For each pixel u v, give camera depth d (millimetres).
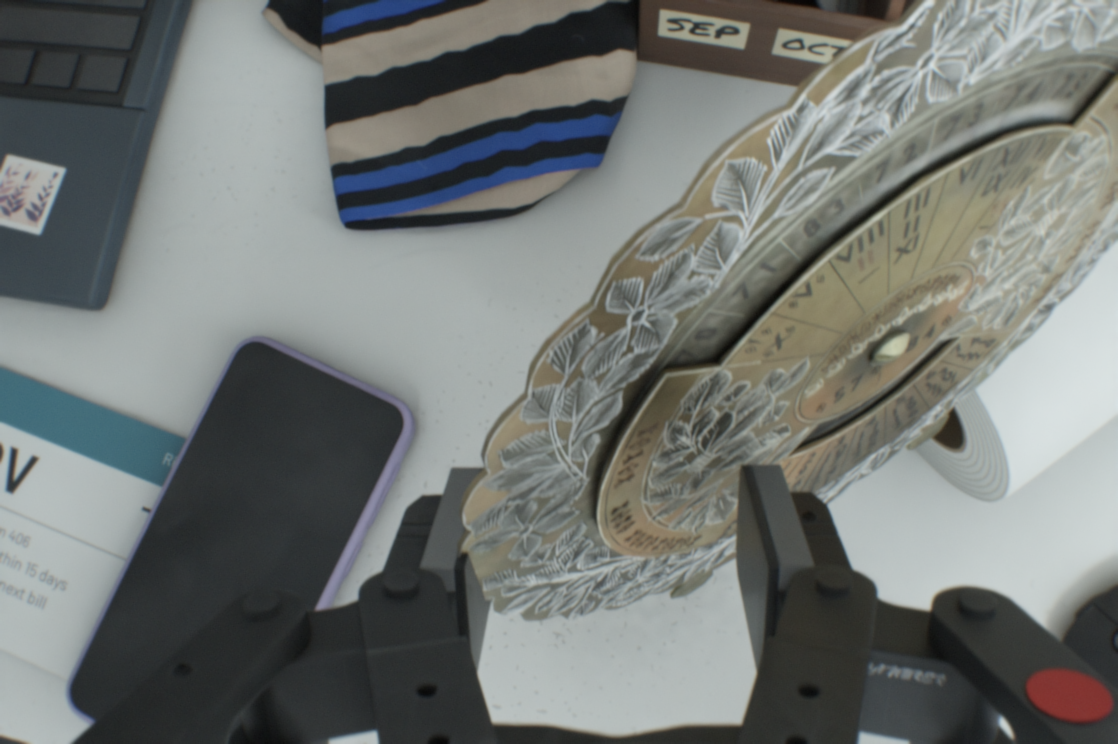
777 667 116
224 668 127
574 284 387
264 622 137
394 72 398
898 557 359
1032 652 123
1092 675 118
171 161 409
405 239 395
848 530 362
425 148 388
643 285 121
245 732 143
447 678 117
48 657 369
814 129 115
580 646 360
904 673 133
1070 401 294
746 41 373
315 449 368
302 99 411
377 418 369
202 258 399
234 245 400
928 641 135
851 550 361
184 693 123
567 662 359
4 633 372
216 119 412
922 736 135
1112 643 336
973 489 332
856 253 141
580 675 358
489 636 363
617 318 124
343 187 389
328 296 393
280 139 408
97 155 393
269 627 136
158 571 362
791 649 119
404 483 376
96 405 388
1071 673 118
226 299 395
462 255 392
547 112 377
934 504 362
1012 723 117
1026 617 130
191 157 409
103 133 395
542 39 384
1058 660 121
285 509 364
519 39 387
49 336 397
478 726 109
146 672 355
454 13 397
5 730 366
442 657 120
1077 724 110
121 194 390
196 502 367
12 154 396
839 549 158
